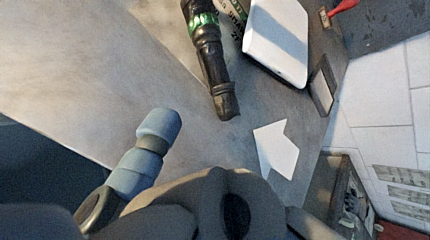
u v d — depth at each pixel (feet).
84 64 0.347
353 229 2.885
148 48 0.428
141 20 0.416
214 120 0.554
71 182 1.758
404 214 3.485
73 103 0.334
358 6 1.247
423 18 1.113
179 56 0.478
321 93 1.022
